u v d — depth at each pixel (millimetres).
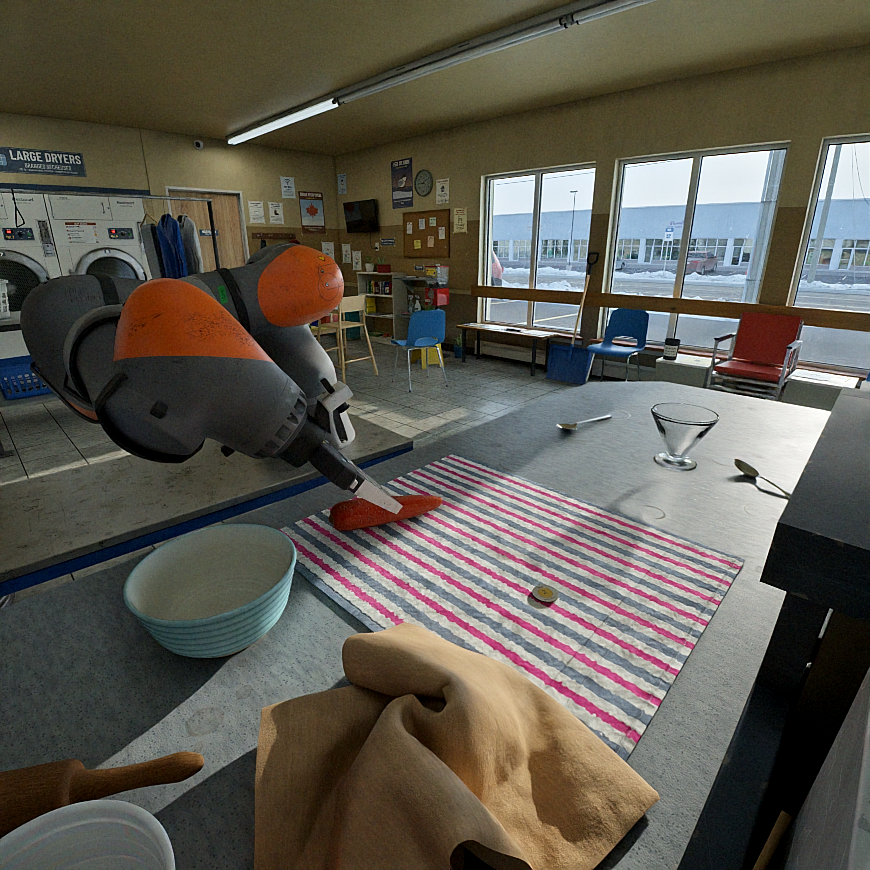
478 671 368
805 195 3494
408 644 370
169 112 4722
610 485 754
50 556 697
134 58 3367
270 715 336
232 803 311
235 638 398
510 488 741
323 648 442
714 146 3814
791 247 3642
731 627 463
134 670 414
